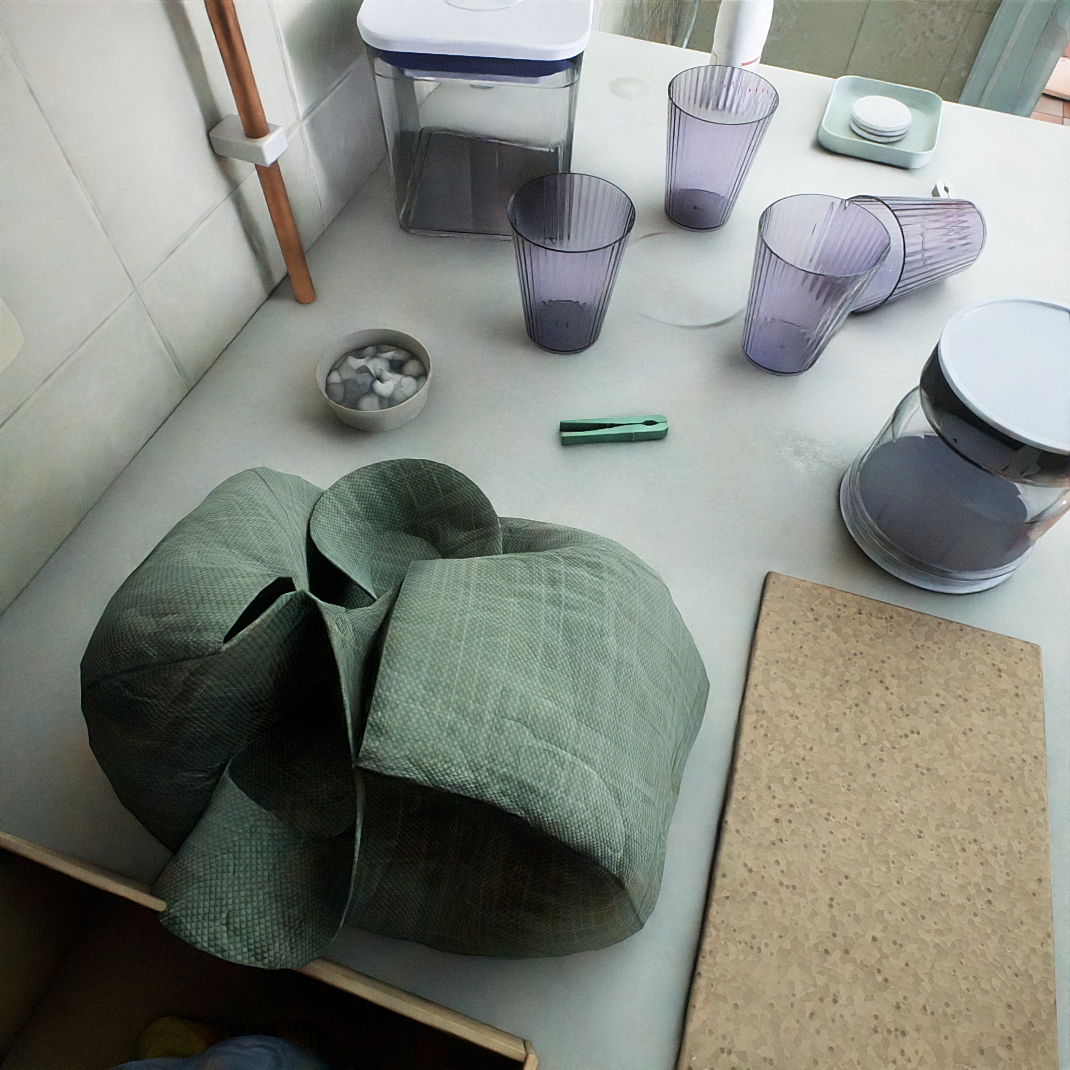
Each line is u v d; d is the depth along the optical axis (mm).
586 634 300
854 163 711
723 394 554
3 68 355
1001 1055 336
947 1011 344
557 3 537
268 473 380
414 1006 245
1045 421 364
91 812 393
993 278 627
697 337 585
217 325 556
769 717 416
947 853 380
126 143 432
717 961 353
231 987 349
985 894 370
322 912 257
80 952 356
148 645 246
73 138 400
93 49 395
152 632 248
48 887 328
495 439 528
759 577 473
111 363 473
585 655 294
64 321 430
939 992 348
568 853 293
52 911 335
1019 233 659
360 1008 346
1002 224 666
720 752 414
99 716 280
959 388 372
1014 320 401
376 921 346
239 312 576
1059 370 382
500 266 626
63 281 422
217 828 275
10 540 442
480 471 513
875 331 592
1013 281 626
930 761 405
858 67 1686
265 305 596
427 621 279
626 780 287
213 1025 337
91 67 397
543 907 308
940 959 355
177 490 501
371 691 312
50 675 432
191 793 302
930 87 1667
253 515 338
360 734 285
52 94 382
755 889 370
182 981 350
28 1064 333
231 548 315
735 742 414
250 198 547
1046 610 464
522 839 323
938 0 1541
